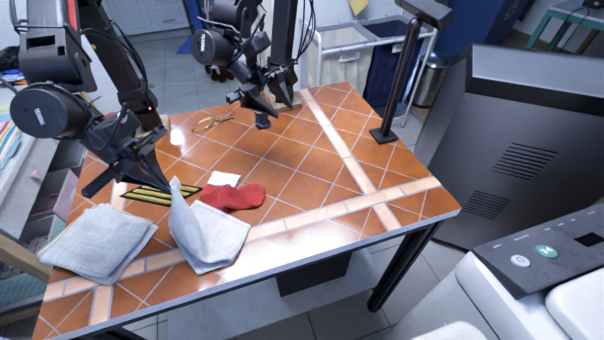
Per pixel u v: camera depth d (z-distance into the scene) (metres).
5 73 1.212
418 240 0.709
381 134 0.764
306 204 0.625
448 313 0.534
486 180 1.039
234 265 0.531
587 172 0.867
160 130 0.491
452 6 2.473
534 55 0.892
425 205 0.613
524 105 0.810
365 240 0.569
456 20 2.498
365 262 1.135
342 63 1.559
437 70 2.006
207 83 2.639
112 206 0.632
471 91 0.843
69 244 0.552
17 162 0.909
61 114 0.345
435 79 2.058
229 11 0.530
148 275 0.523
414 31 0.555
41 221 1.201
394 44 1.579
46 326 0.467
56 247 0.546
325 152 0.740
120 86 0.670
